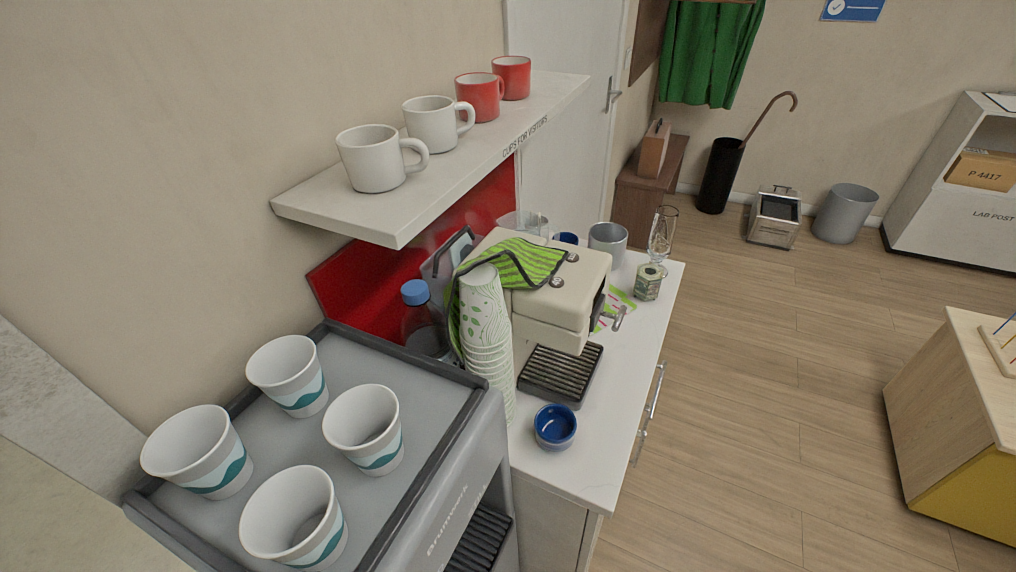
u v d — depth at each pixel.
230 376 0.541
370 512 0.430
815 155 2.680
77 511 1.521
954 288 2.310
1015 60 2.071
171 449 0.424
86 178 0.365
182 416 0.428
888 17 2.168
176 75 0.404
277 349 0.505
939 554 1.353
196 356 0.494
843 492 1.506
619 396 0.797
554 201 1.552
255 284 0.539
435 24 0.714
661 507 1.483
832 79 2.415
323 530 0.351
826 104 2.497
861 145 2.545
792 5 2.297
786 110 2.601
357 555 0.401
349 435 0.454
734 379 1.888
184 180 0.434
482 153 0.615
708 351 2.014
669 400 1.813
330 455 0.478
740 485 1.533
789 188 2.700
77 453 0.401
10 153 0.322
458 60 0.798
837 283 2.365
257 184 0.506
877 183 2.628
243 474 0.447
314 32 0.520
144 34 0.375
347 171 0.516
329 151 0.587
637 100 2.415
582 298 0.617
